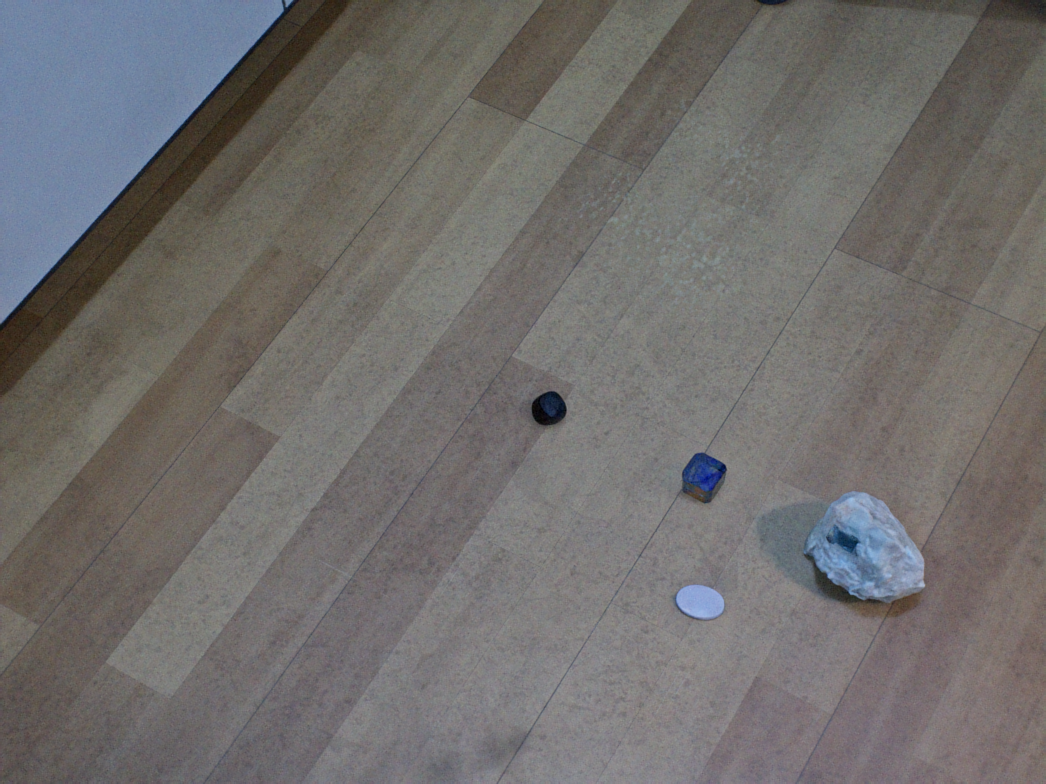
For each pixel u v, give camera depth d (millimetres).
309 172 1743
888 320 1617
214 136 1774
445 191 1723
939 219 1676
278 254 1691
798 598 1473
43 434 1594
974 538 1495
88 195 1563
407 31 1838
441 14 1849
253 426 1588
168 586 1506
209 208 1725
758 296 1638
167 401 1607
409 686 1447
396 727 1428
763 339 1613
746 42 1808
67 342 1647
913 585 1440
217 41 1638
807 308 1629
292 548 1520
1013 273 1639
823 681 1433
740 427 1564
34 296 1677
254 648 1471
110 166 1574
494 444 1566
